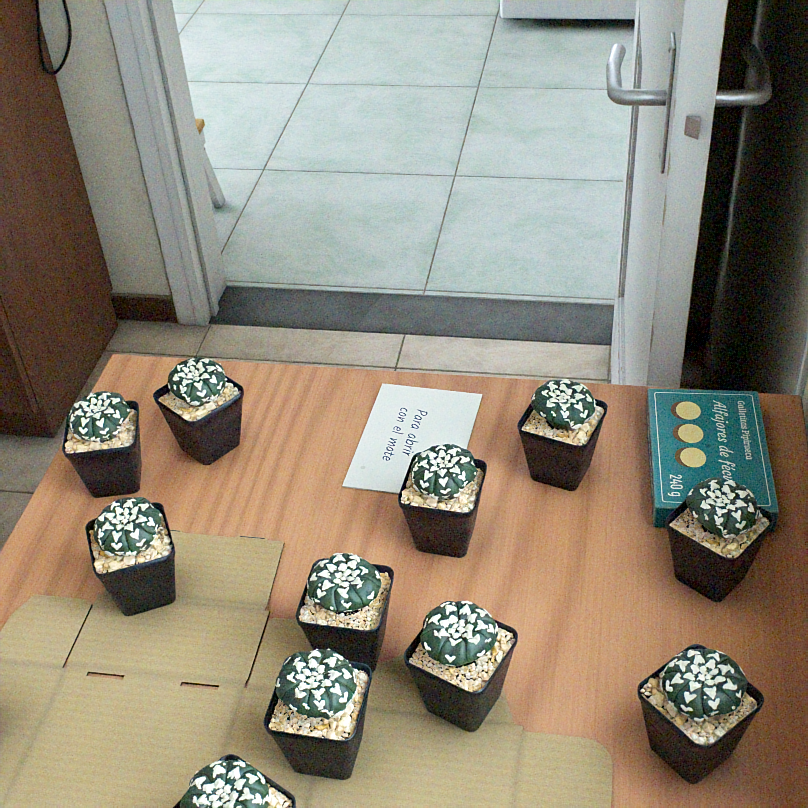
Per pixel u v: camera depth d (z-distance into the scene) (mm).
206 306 2643
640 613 1008
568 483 1116
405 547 1082
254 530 1111
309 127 3360
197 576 1067
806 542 1057
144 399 1269
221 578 1063
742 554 960
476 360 2502
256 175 3167
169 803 894
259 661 990
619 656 975
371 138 3287
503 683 937
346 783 897
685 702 830
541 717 935
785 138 1522
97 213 2514
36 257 2269
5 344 2196
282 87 3570
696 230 1198
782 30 1613
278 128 3367
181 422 1143
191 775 911
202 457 1172
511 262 2777
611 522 1090
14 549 1111
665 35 1270
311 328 2627
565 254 2788
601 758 900
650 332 1304
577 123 3281
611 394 1229
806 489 1107
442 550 1065
